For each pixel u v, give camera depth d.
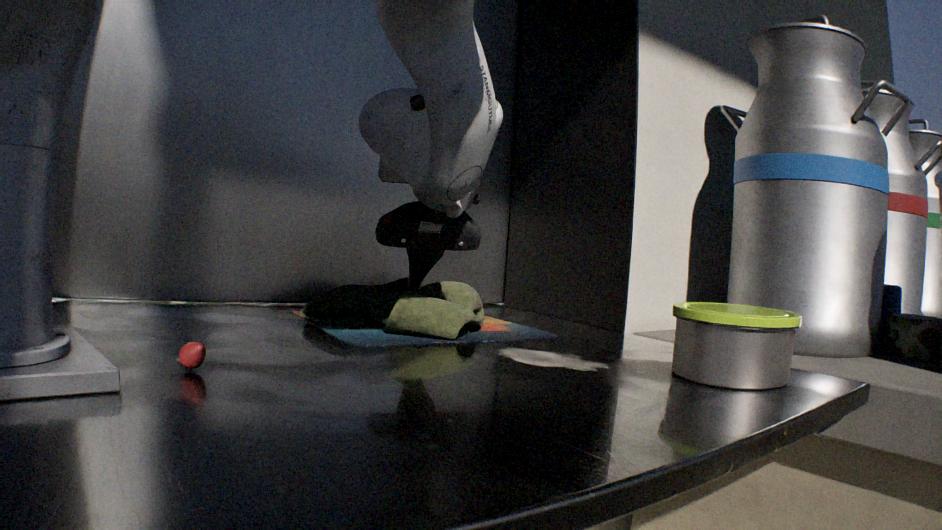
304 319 0.772
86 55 0.688
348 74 0.923
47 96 0.330
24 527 0.168
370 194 0.962
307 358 0.542
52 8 0.318
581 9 0.941
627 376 0.556
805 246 0.694
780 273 0.719
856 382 0.527
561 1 0.986
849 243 0.669
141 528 0.191
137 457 0.259
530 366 0.583
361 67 0.934
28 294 0.332
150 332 0.576
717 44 0.961
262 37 0.839
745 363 0.503
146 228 0.769
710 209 0.963
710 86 0.950
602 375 0.557
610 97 0.885
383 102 0.568
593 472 0.308
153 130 0.762
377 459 0.309
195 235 0.812
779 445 0.395
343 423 0.365
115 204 0.740
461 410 0.416
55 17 0.323
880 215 0.679
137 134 0.749
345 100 0.924
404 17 0.446
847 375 0.565
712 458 0.340
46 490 0.199
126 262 0.756
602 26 0.899
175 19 0.758
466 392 0.468
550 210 1.004
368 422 0.372
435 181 0.531
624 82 0.859
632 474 0.305
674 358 0.572
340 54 0.912
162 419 0.322
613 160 0.880
